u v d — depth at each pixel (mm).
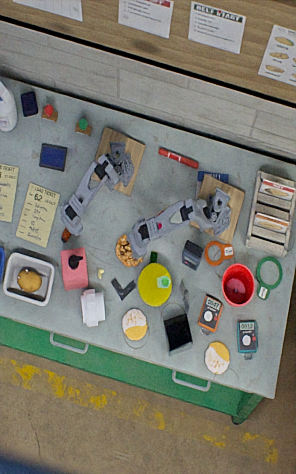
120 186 3643
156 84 3493
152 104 3645
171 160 3687
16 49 3549
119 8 3064
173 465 4350
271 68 3133
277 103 3378
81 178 3664
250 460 4365
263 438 4383
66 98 3714
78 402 4383
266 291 3608
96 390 4395
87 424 4368
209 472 4350
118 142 3584
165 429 4376
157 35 3149
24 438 4349
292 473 4360
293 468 4364
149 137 3699
